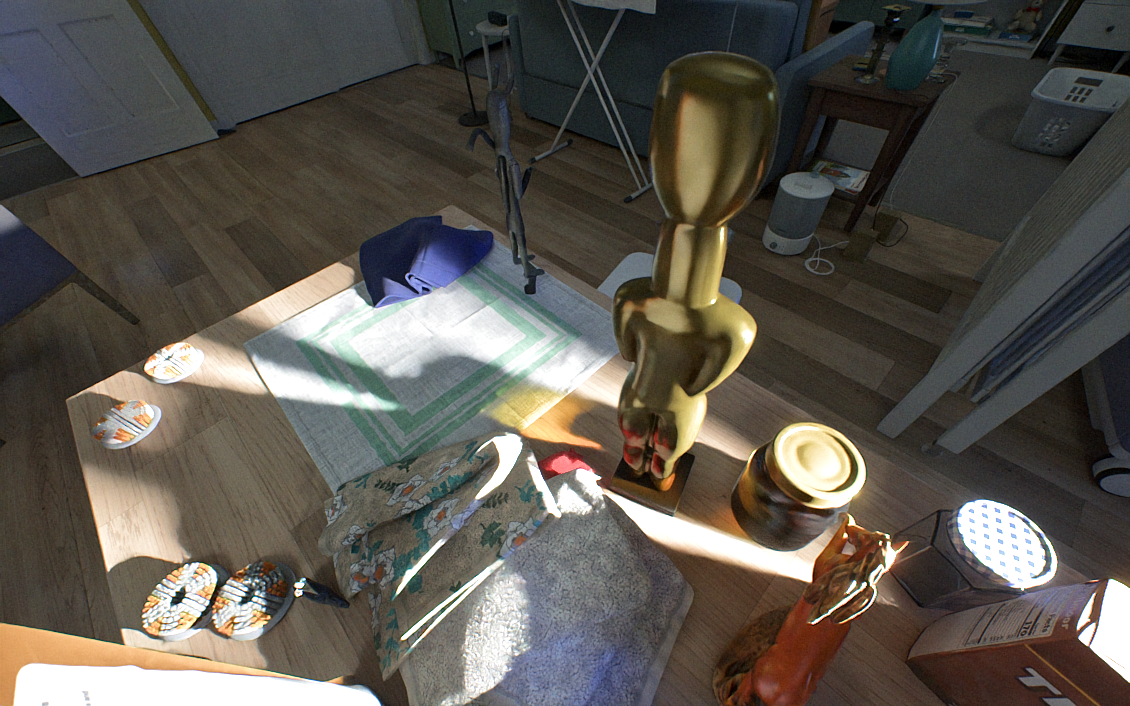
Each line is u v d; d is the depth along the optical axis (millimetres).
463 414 435
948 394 1429
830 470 274
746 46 1828
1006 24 3424
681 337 203
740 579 324
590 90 2551
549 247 2103
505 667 257
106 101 2814
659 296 195
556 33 2475
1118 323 818
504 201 438
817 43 3320
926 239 1960
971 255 1870
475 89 3619
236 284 2068
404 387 462
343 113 3452
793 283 1826
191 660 183
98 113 2826
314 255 2186
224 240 2331
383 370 480
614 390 444
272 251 2233
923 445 1291
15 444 1537
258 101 3447
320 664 306
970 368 1054
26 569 1246
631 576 270
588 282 1914
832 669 286
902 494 357
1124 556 1092
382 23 3796
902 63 1564
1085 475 1229
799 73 1799
